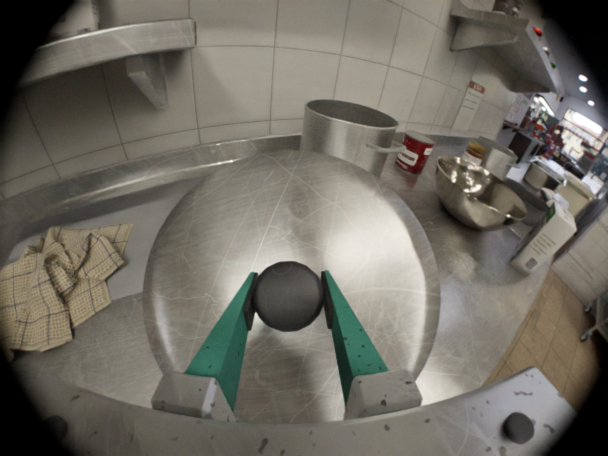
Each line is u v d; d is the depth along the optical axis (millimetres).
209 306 120
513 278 390
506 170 786
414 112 792
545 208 559
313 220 137
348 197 147
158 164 479
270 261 128
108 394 173
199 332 117
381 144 388
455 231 482
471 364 255
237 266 127
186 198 145
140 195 431
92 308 236
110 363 199
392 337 123
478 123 1068
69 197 389
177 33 162
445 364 257
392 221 146
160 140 465
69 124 315
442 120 903
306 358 114
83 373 178
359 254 133
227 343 65
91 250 289
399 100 717
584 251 1380
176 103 427
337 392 112
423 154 613
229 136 554
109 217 370
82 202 396
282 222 136
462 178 596
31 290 190
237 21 359
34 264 228
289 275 98
